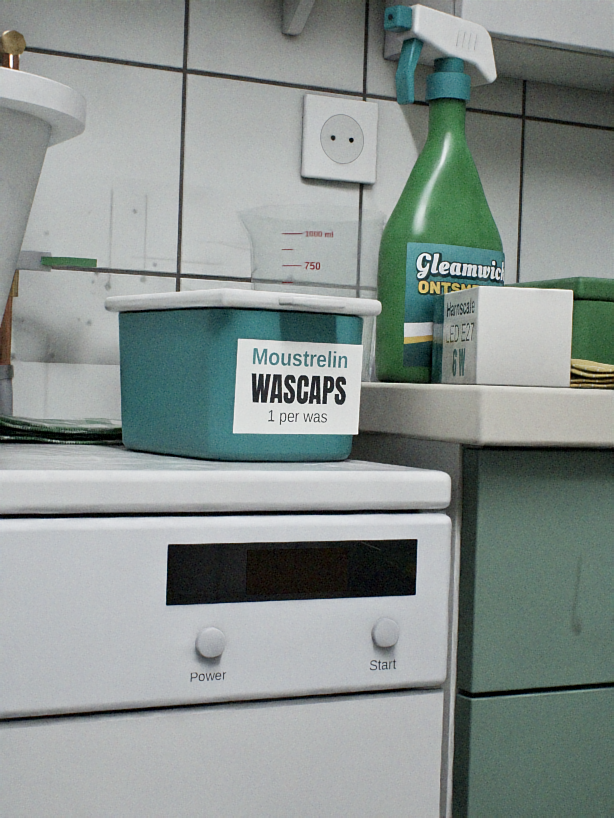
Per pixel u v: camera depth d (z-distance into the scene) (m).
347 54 1.470
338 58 1.465
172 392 0.871
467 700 0.856
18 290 1.324
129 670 0.727
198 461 0.835
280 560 0.762
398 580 0.796
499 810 0.863
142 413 0.904
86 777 0.723
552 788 0.880
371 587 0.788
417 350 1.003
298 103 1.446
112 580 0.722
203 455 0.845
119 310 0.926
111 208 1.362
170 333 0.872
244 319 0.827
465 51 1.037
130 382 0.917
